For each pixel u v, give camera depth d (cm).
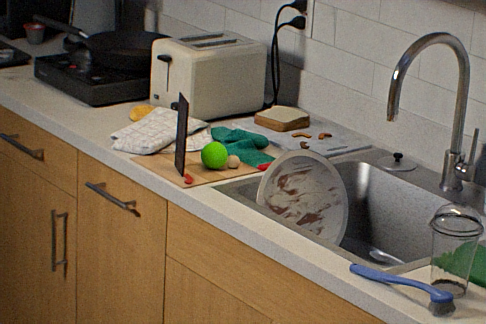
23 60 353.1
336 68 330.0
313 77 335.3
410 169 303.5
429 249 294.8
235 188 283.3
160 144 297.0
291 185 293.9
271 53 333.7
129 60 333.7
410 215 297.6
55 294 338.6
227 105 324.3
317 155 297.1
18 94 331.6
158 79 322.7
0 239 356.7
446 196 290.3
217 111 322.7
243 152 302.0
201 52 314.7
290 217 293.5
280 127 318.3
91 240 319.1
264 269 268.6
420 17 304.8
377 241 307.0
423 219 294.7
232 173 291.1
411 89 311.7
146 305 305.7
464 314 236.3
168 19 378.0
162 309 300.8
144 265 302.9
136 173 291.7
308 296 259.6
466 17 294.2
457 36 297.4
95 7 366.0
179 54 314.4
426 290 236.4
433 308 235.5
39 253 340.9
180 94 284.9
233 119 327.7
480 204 287.7
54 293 339.0
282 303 266.3
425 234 295.0
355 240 311.5
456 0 295.4
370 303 241.0
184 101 281.8
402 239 300.7
